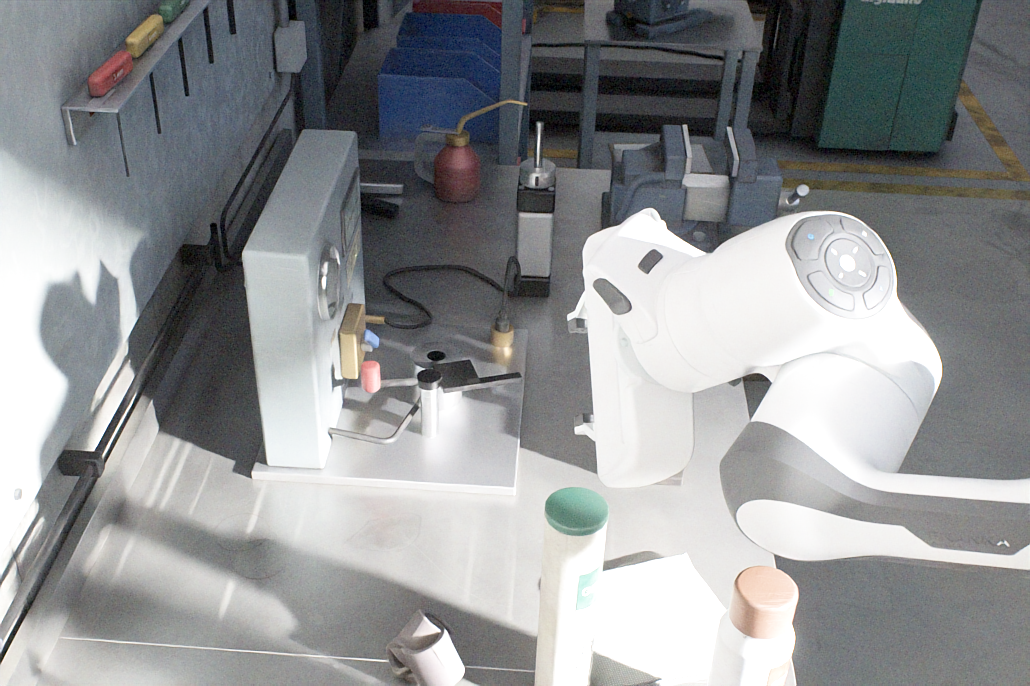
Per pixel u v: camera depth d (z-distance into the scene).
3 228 1.020
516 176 2.064
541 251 1.689
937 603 2.486
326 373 1.366
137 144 1.335
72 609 1.216
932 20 3.962
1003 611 2.469
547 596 1.035
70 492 1.256
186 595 1.236
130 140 1.312
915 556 0.696
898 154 4.331
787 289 0.694
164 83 1.414
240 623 1.206
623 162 1.864
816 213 0.711
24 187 1.056
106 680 1.142
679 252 0.825
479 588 1.253
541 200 1.642
